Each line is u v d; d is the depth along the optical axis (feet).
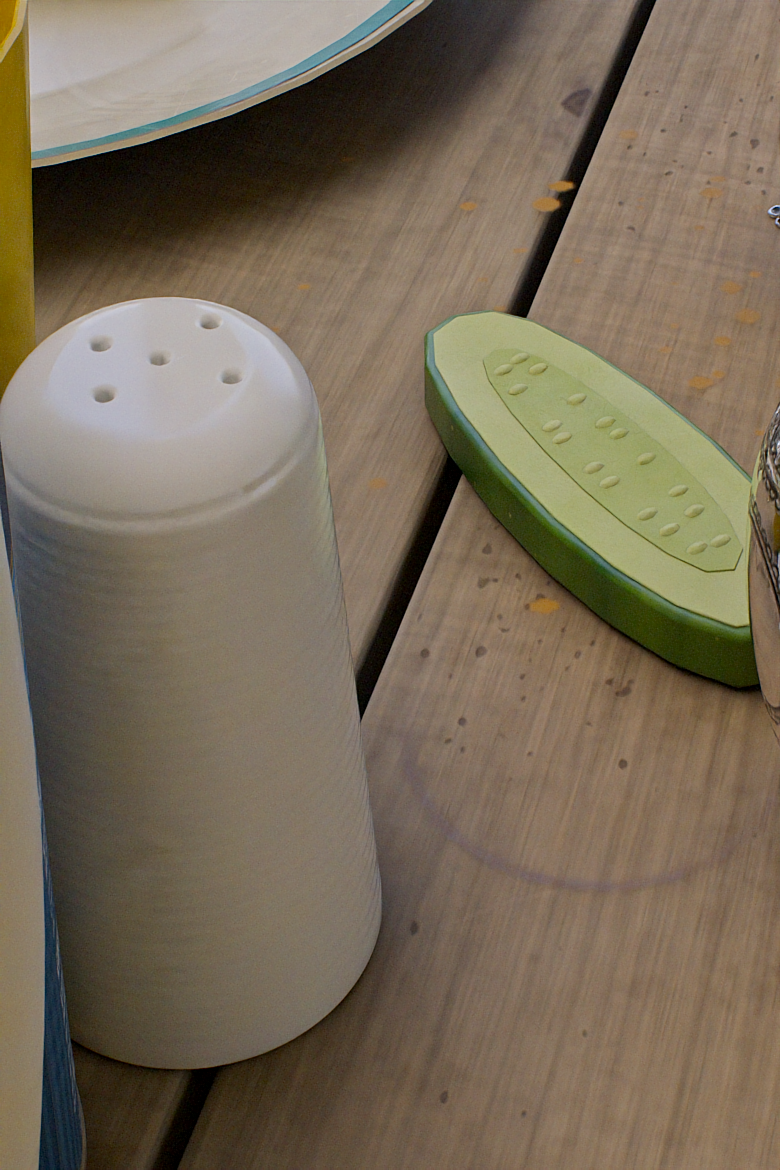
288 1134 1.169
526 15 1.947
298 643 1.131
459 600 1.443
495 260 1.697
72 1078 1.128
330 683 1.161
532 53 1.902
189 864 1.146
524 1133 1.166
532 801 1.324
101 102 1.811
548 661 1.403
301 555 1.119
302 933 1.188
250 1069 1.198
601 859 1.292
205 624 1.097
